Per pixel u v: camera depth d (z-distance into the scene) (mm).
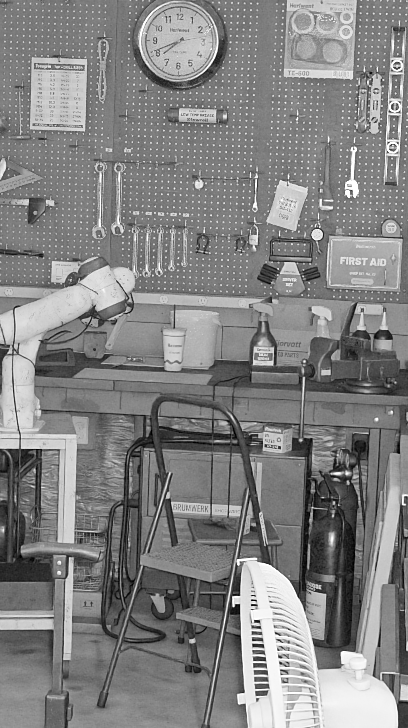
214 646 5899
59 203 6553
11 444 5348
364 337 6132
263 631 2154
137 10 6415
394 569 5463
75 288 5329
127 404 5922
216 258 6511
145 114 6466
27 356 5474
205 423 6614
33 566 5691
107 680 5223
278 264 6486
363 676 2305
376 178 6397
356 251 6349
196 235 6508
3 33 6487
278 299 6487
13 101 6519
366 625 4420
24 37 6479
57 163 6532
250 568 2279
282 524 6033
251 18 6369
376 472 5852
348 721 2272
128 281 5448
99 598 6135
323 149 6405
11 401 5435
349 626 5965
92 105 6485
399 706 3413
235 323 6538
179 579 5449
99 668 5608
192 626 5529
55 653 3138
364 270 6355
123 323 6034
